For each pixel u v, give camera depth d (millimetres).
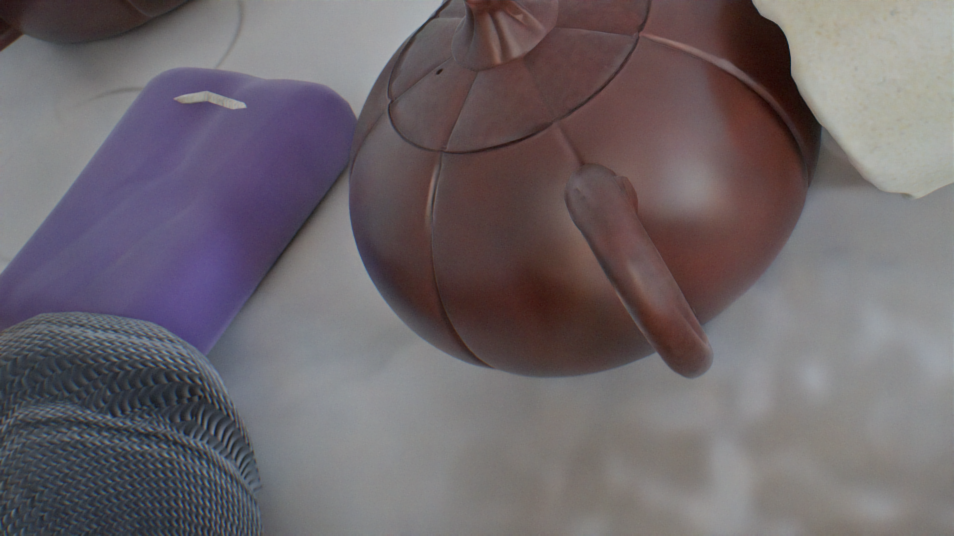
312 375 497
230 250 517
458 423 467
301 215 530
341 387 490
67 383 450
